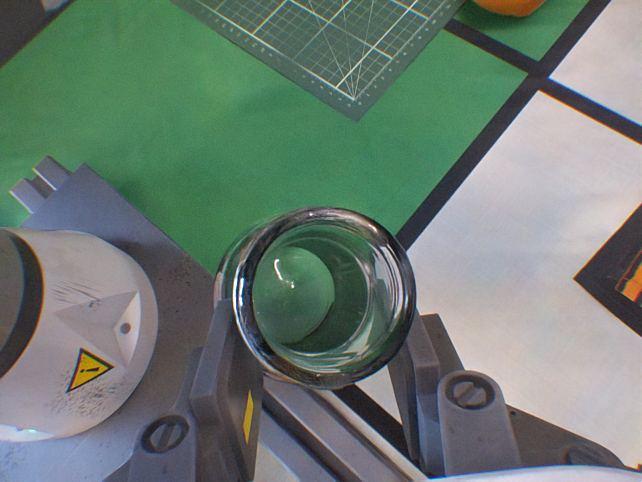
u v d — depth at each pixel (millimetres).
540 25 383
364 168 363
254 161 379
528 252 325
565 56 371
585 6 383
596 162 339
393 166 360
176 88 415
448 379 93
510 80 371
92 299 249
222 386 99
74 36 453
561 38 377
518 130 356
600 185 333
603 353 297
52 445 281
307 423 270
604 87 357
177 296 301
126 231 321
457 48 387
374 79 385
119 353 268
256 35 418
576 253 320
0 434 265
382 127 373
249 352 127
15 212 396
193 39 431
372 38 399
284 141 381
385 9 407
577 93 359
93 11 461
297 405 274
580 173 338
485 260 327
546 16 385
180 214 373
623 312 301
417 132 367
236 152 384
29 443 283
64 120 421
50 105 429
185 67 421
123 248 317
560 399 292
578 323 305
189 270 305
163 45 433
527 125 356
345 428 267
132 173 392
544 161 345
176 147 394
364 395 309
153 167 391
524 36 382
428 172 355
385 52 392
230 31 424
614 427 283
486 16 394
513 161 348
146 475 83
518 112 360
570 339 303
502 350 306
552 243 324
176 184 382
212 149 389
